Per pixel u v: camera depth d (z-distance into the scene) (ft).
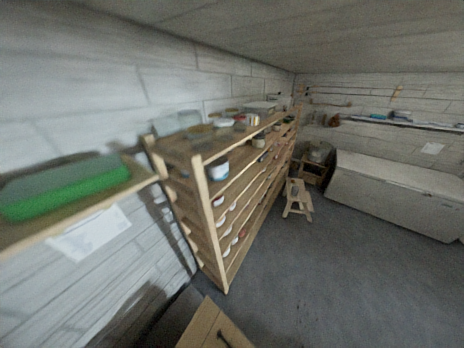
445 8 0.986
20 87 0.973
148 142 1.684
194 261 3.590
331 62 3.432
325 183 6.983
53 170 1.050
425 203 4.470
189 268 3.477
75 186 0.939
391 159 6.282
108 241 1.723
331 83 6.260
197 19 1.296
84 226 1.479
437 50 2.052
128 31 1.363
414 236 4.927
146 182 1.201
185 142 1.800
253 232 4.650
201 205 1.588
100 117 1.360
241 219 3.156
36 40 0.976
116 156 1.268
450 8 0.984
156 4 1.062
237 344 1.816
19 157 1.043
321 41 1.817
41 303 1.361
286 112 3.947
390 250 4.478
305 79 6.734
